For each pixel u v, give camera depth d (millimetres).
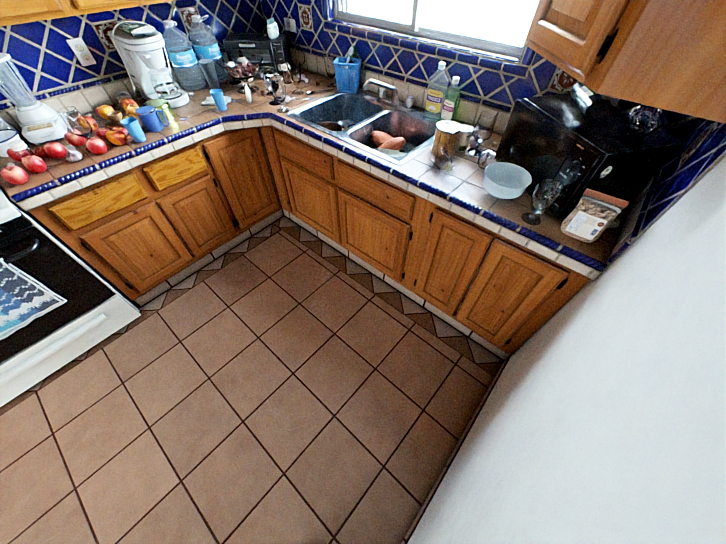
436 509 1063
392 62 1679
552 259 1069
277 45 1886
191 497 1305
